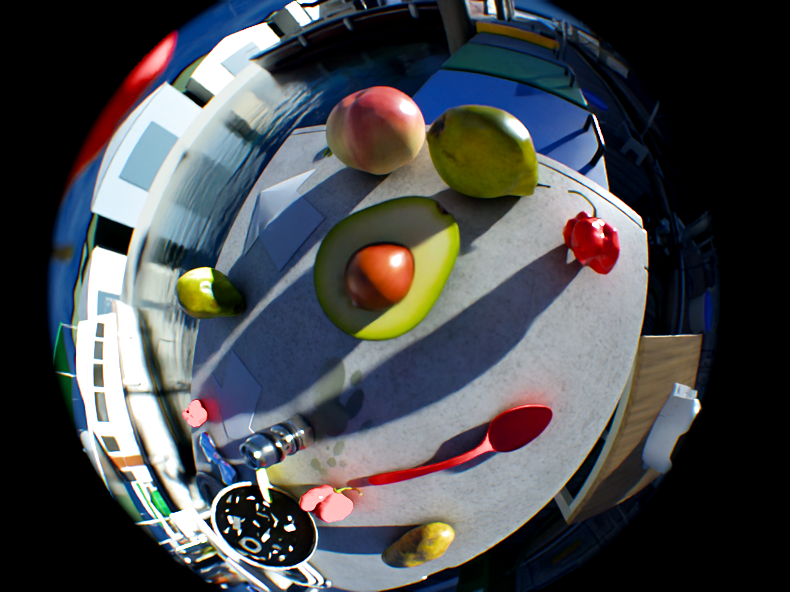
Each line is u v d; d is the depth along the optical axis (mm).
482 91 282
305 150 216
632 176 535
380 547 106
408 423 130
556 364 105
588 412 86
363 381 145
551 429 95
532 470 91
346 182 181
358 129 107
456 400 123
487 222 135
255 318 191
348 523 123
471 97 287
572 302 107
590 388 90
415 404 131
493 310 126
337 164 190
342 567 103
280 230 197
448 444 118
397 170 166
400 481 117
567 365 101
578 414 89
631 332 80
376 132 108
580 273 107
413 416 130
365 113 99
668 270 350
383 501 121
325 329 162
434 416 126
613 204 96
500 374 117
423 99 322
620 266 91
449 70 323
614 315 90
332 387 151
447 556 82
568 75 194
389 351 143
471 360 125
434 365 132
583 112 191
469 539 85
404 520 111
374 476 125
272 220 205
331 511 98
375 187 169
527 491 86
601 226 74
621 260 91
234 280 214
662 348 96
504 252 129
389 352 143
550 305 113
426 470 111
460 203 144
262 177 237
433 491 112
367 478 130
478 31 377
